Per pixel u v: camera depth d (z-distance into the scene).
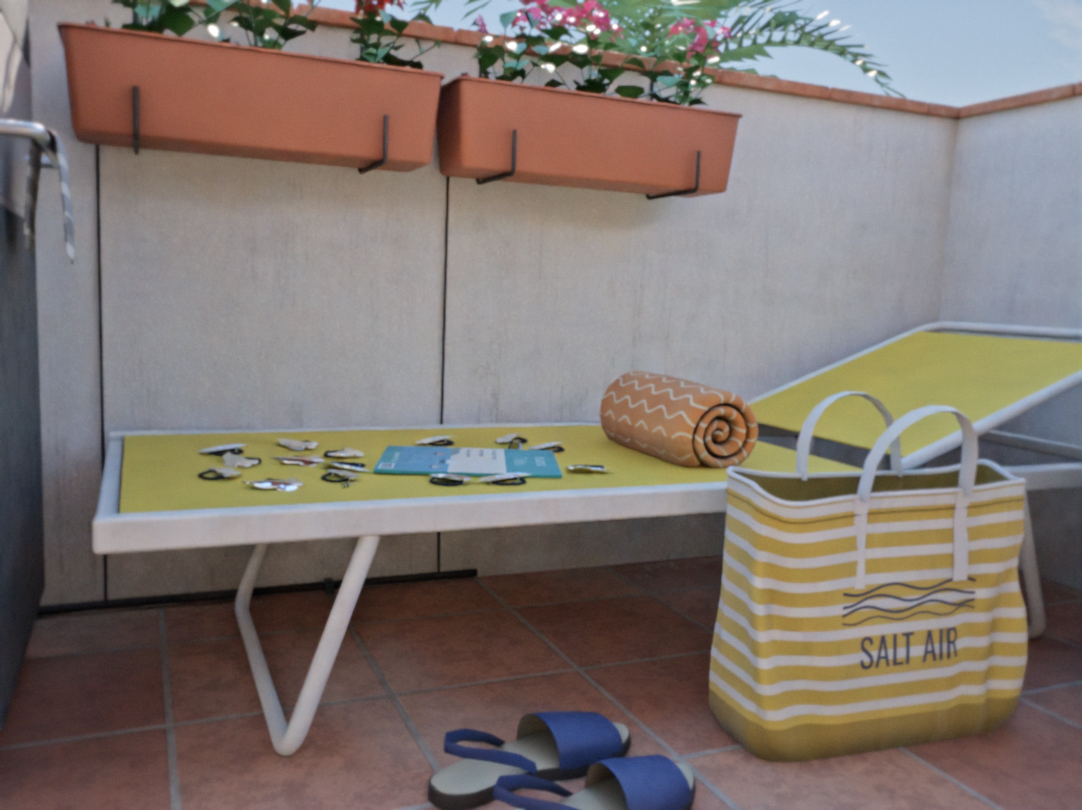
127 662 1.428
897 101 2.177
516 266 1.875
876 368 2.017
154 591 1.679
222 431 1.616
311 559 1.785
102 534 1.009
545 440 1.727
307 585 1.768
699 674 1.468
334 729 1.238
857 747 1.221
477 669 1.453
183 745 1.180
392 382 1.804
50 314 1.557
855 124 2.162
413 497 1.196
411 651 1.515
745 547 1.193
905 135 2.225
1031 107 2.092
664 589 1.892
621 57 1.886
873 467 1.168
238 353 1.684
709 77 1.788
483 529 1.920
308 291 1.719
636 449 1.654
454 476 1.315
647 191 1.876
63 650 1.464
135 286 1.603
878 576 1.208
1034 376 1.715
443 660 1.484
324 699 1.327
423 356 1.822
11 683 1.062
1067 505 2.023
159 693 1.325
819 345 2.203
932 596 1.237
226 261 1.656
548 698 1.359
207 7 1.464
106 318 1.591
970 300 2.252
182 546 1.045
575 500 1.234
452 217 1.809
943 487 1.381
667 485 1.311
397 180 1.758
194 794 1.068
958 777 1.175
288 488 1.226
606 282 1.959
